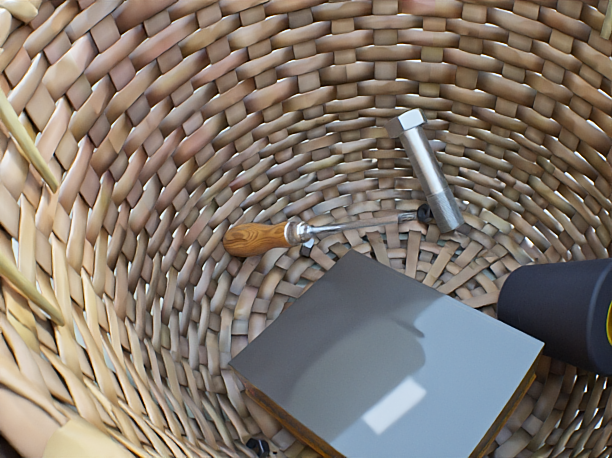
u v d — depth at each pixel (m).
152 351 0.339
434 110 0.490
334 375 0.328
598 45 0.346
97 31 0.304
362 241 0.493
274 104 0.467
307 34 0.435
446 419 0.283
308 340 0.355
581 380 0.356
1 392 0.073
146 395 0.272
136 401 0.246
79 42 0.291
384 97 0.491
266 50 0.431
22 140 0.227
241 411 0.383
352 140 0.516
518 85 0.427
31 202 0.238
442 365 0.313
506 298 0.368
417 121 0.461
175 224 0.420
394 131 0.471
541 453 0.320
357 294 0.378
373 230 0.499
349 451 0.283
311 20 0.429
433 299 0.357
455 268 0.458
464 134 0.491
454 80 0.464
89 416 0.157
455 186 0.514
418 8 0.424
